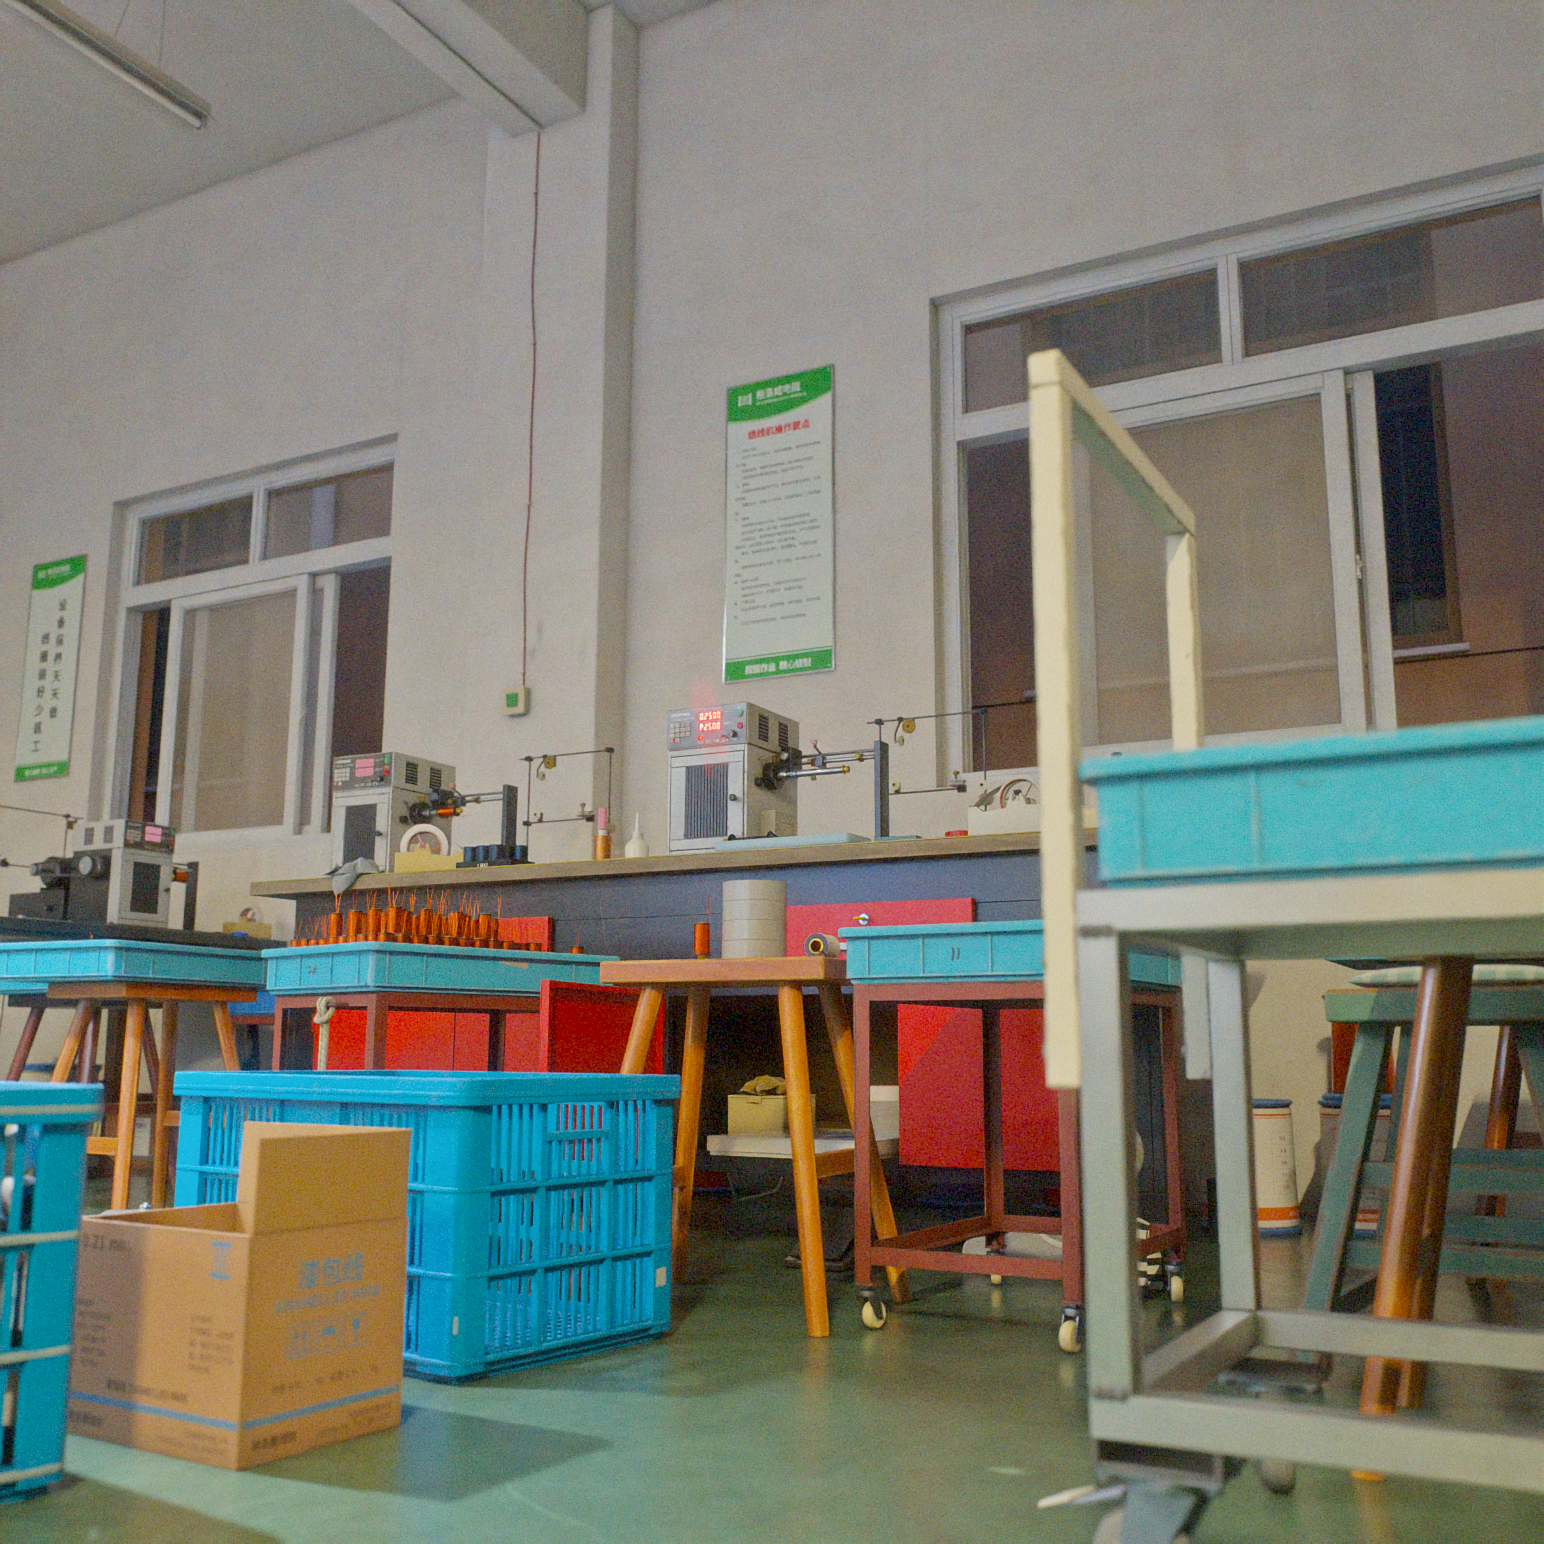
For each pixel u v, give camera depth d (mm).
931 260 4500
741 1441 1519
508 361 5015
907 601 4364
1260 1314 1365
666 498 4823
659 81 5105
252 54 5315
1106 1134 1068
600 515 4741
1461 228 5439
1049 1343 2035
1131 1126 1080
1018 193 4397
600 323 4854
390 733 5223
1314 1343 1339
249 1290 1430
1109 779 1109
